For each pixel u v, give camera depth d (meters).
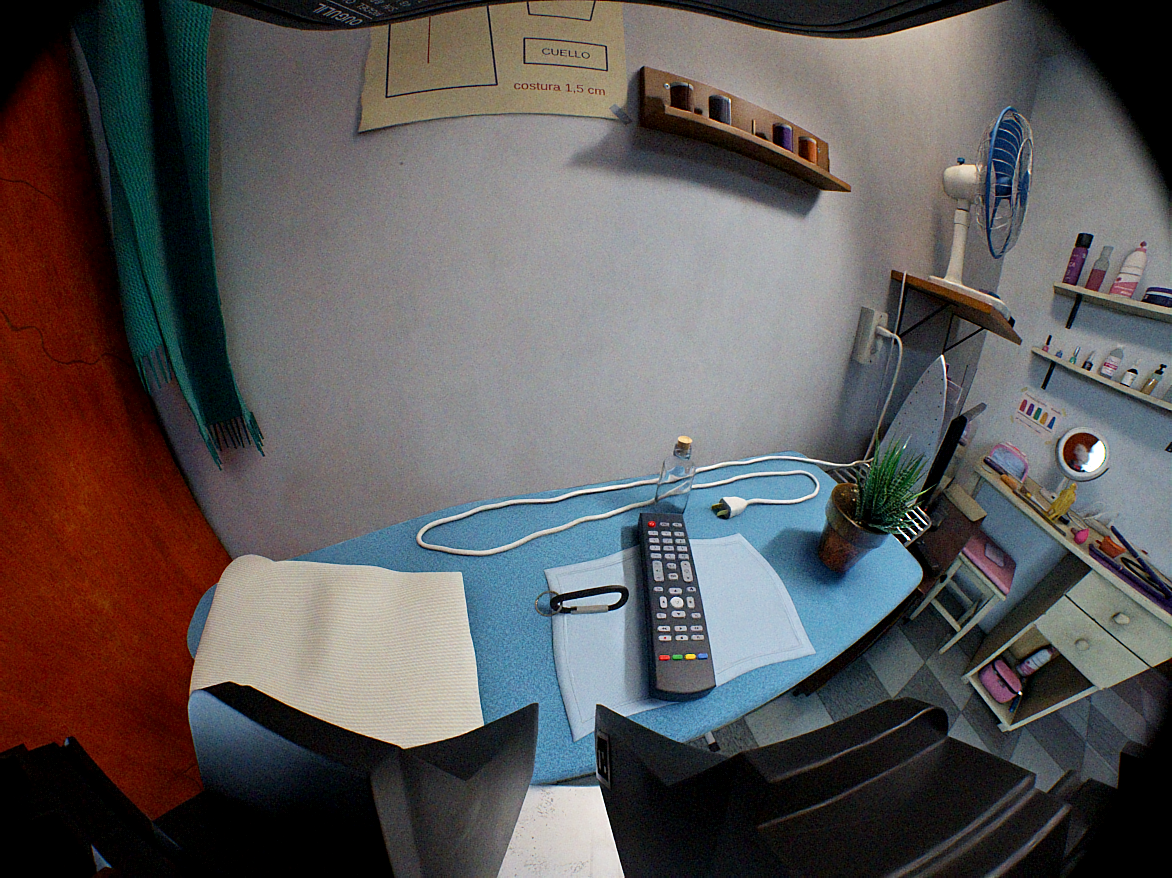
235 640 0.203
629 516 0.415
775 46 0.216
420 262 0.333
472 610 0.303
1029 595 0.518
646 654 0.264
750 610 0.293
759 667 0.241
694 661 0.233
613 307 0.415
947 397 0.343
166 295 0.195
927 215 0.403
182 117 0.103
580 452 0.518
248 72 0.129
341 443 0.416
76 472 0.135
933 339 0.620
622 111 0.278
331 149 0.230
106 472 0.180
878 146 0.312
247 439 0.369
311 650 0.227
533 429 0.479
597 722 0.076
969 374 0.820
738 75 0.251
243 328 0.299
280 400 0.361
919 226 0.418
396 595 0.283
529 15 0.184
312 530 0.473
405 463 0.457
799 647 0.249
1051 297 0.390
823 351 0.533
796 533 0.377
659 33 0.213
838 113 0.280
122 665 0.138
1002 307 0.291
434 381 0.410
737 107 0.273
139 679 0.154
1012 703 0.378
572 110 0.271
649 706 0.224
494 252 0.348
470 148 0.277
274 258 0.273
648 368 0.472
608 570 0.345
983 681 0.512
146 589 0.215
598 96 0.264
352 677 0.219
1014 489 0.533
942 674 0.672
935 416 0.338
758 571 0.332
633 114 0.283
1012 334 0.348
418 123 0.244
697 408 0.528
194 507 0.356
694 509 0.423
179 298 0.229
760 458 0.511
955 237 0.364
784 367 0.529
